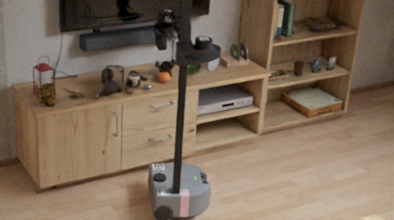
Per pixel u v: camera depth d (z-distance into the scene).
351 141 4.702
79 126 3.782
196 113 4.182
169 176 3.840
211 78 4.167
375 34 5.294
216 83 4.127
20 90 3.852
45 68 3.726
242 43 4.370
